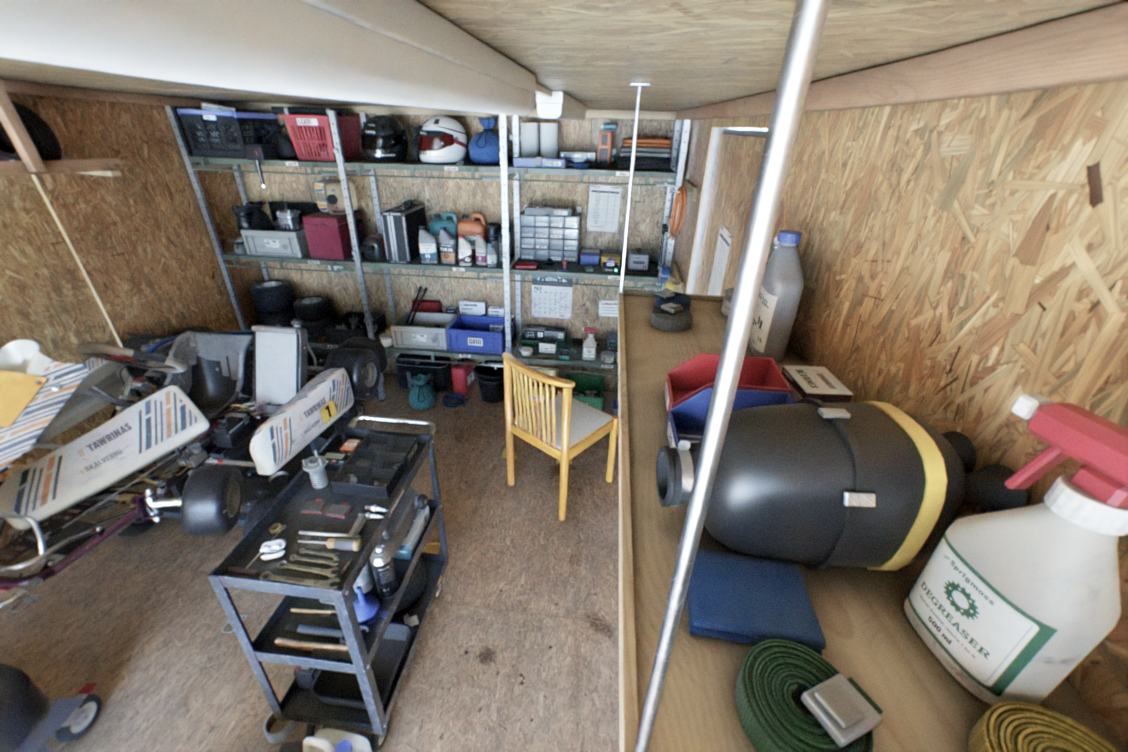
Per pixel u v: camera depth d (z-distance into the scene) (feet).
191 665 6.111
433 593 6.209
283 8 0.711
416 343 11.104
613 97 5.136
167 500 5.656
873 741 1.165
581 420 8.541
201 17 0.579
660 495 1.661
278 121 10.334
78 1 0.458
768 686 1.185
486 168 8.967
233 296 10.981
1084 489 1.048
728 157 5.926
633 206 10.260
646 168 8.732
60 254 7.705
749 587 1.456
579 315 11.609
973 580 1.225
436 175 10.467
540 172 8.882
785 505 1.411
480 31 1.518
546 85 3.682
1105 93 1.359
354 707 5.047
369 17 0.929
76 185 7.826
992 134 1.709
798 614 1.379
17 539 5.513
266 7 0.678
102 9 0.478
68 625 6.606
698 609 1.388
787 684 1.186
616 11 1.213
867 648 1.365
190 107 9.717
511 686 5.920
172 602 6.884
